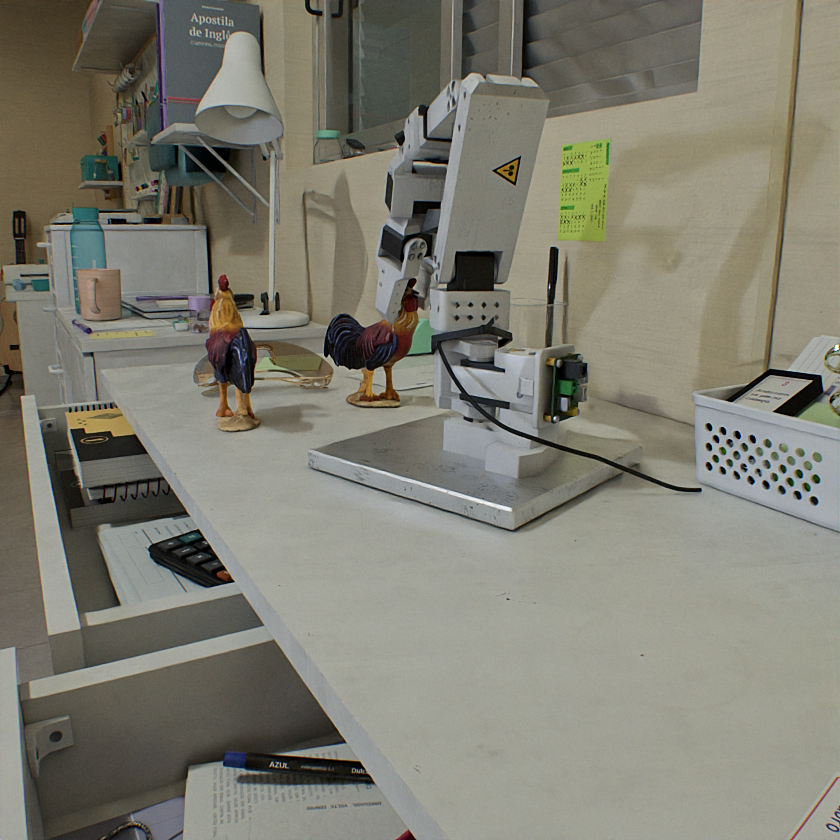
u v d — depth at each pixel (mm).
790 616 324
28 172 4388
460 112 454
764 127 574
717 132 614
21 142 4332
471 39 1062
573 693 269
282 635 319
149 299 1604
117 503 674
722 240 623
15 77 4235
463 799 216
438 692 269
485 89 437
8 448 3171
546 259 832
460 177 469
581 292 787
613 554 389
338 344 723
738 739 242
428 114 525
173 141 1583
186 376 856
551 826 205
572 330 807
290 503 457
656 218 685
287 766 336
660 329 696
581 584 355
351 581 355
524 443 479
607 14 864
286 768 335
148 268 2048
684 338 672
